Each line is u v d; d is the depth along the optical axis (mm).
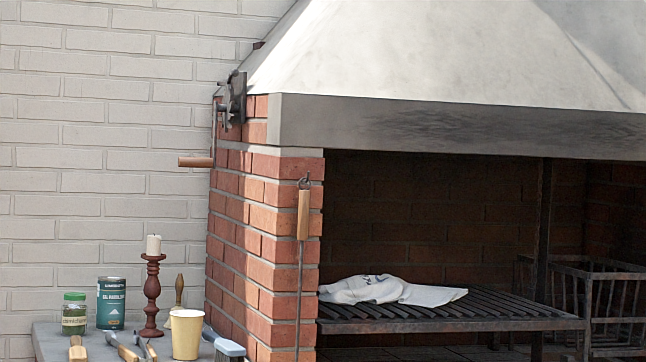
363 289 2986
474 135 2737
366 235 3372
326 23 2736
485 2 2897
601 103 2864
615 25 3010
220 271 3108
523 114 2778
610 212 3487
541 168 3558
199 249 3291
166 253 3259
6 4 3065
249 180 2834
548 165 3223
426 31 2788
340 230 3343
